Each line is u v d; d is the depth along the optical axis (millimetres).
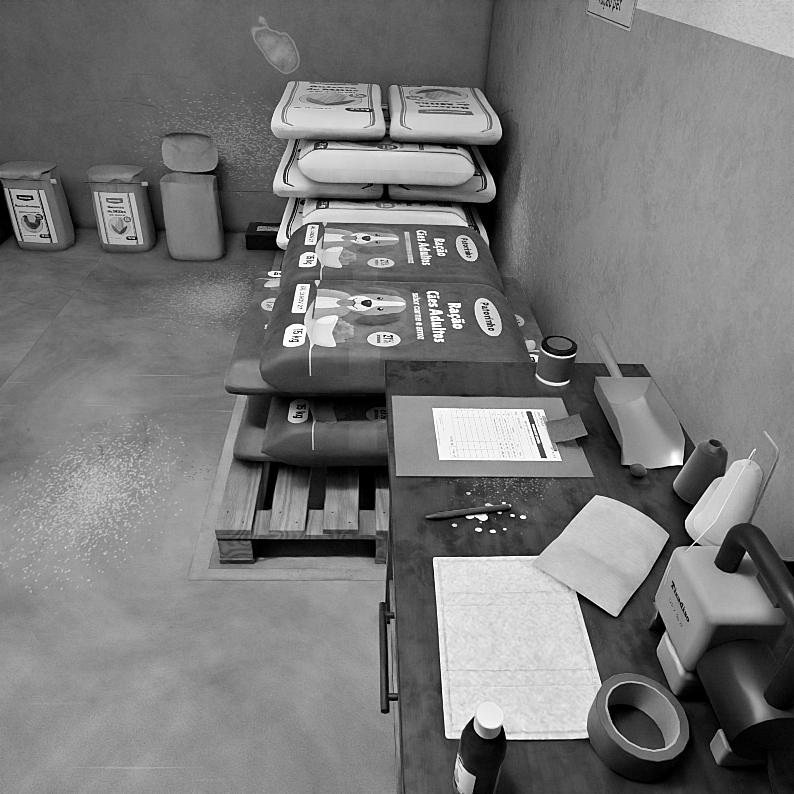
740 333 1160
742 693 699
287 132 2766
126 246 3701
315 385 1773
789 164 1032
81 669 1675
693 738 767
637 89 1609
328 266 2162
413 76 3580
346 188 2891
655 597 857
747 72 1149
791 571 902
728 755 727
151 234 3730
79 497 2163
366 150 2744
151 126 3678
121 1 3339
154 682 1654
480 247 2358
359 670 1703
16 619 1785
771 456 1068
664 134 1462
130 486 2214
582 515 1030
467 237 2412
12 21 3372
